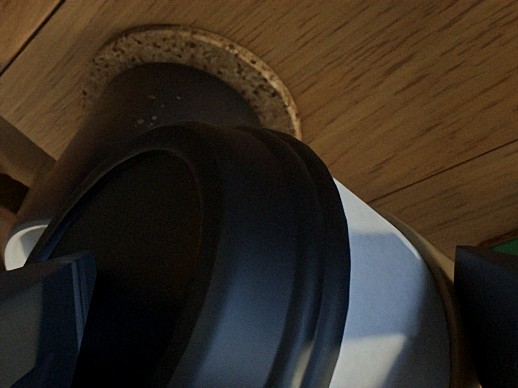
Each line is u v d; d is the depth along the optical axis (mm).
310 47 275
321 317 76
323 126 298
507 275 77
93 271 103
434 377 84
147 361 83
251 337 74
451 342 87
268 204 82
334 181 94
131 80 297
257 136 96
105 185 117
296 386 73
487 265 82
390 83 271
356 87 278
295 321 75
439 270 93
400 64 264
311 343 74
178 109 277
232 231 79
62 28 321
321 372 74
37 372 87
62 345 92
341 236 80
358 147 298
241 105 290
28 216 259
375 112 283
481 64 250
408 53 259
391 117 281
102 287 101
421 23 249
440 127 275
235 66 288
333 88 283
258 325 75
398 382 80
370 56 266
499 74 250
